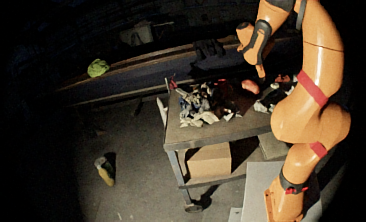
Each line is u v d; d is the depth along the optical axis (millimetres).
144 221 1033
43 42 9148
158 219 1041
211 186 1242
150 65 1758
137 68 1773
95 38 9584
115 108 3113
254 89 851
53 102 2202
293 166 339
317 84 217
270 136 929
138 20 3685
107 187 1398
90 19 9029
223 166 801
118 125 2481
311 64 218
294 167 336
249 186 536
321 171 933
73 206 1164
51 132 2818
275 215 367
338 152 977
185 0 8690
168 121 854
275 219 362
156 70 1801
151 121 2387
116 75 1822
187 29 9105
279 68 2718
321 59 189
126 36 3882
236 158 927
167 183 1364
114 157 1809
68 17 8039
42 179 1518
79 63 10310
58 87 2103
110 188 1384
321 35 166
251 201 475
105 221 1034
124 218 1067
